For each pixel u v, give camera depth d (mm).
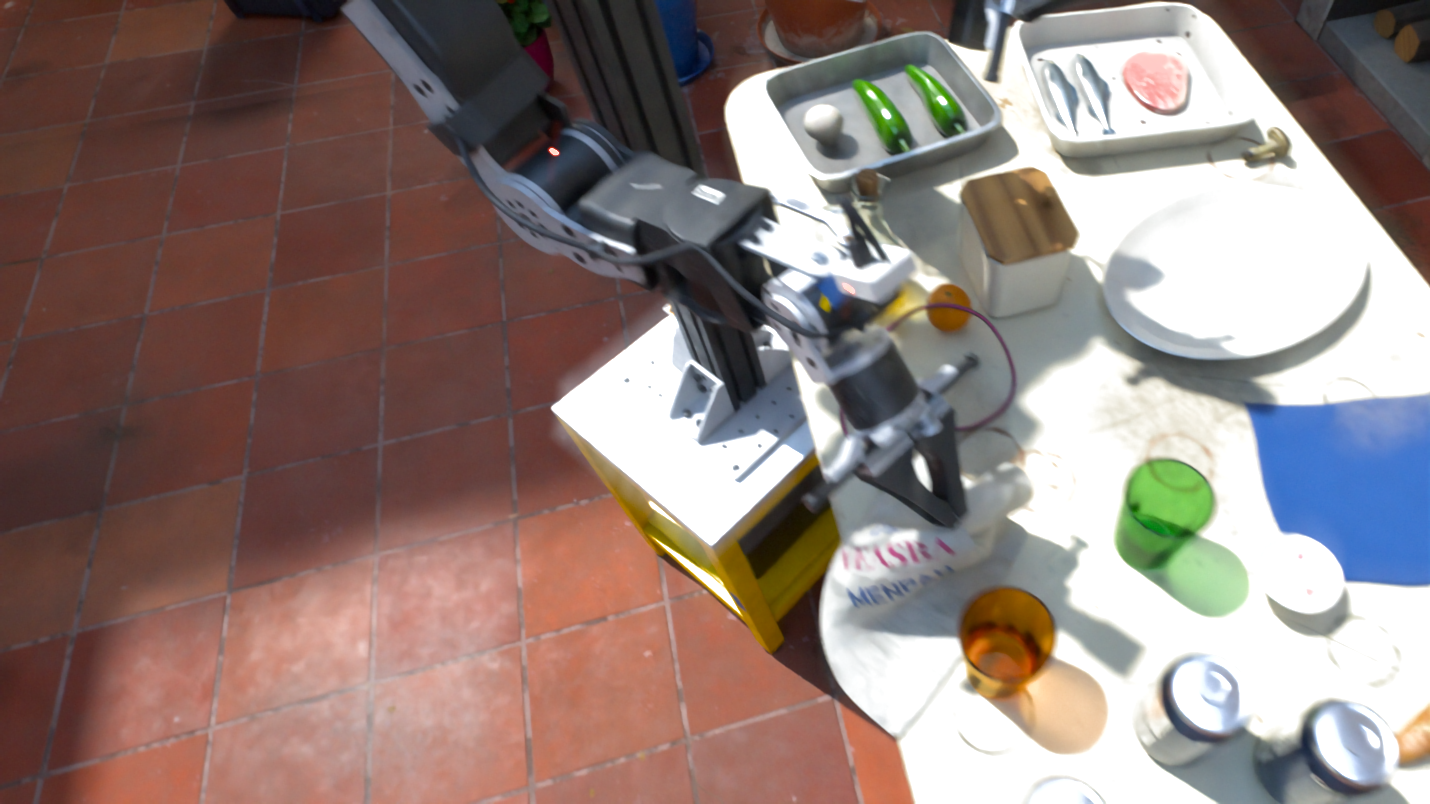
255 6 2277
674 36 2081
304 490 1566
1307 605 706
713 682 1389
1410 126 2078
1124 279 903
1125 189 996
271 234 1903
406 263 1862
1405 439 818
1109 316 895
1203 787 652
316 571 1485
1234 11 2385
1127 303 886
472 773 1312
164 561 1490
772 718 1359
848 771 1319
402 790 1298
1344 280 902
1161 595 733
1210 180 1006
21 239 1888
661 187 548
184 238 1894
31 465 1589
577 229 548
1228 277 917
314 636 1422
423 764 1318
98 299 1800
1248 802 646
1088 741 669
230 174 2003
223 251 1875
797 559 1342
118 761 1316
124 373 1700
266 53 2245
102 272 1840
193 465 1592
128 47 2254
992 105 1012
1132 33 1143
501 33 519
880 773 1317
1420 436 820
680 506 1029
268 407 1661
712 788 1304
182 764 1315
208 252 1873
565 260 1870
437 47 488
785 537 1313
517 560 1499
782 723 1355
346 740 1336
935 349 870
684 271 539
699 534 1009
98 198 1958
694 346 1006
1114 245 949
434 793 1296
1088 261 936
